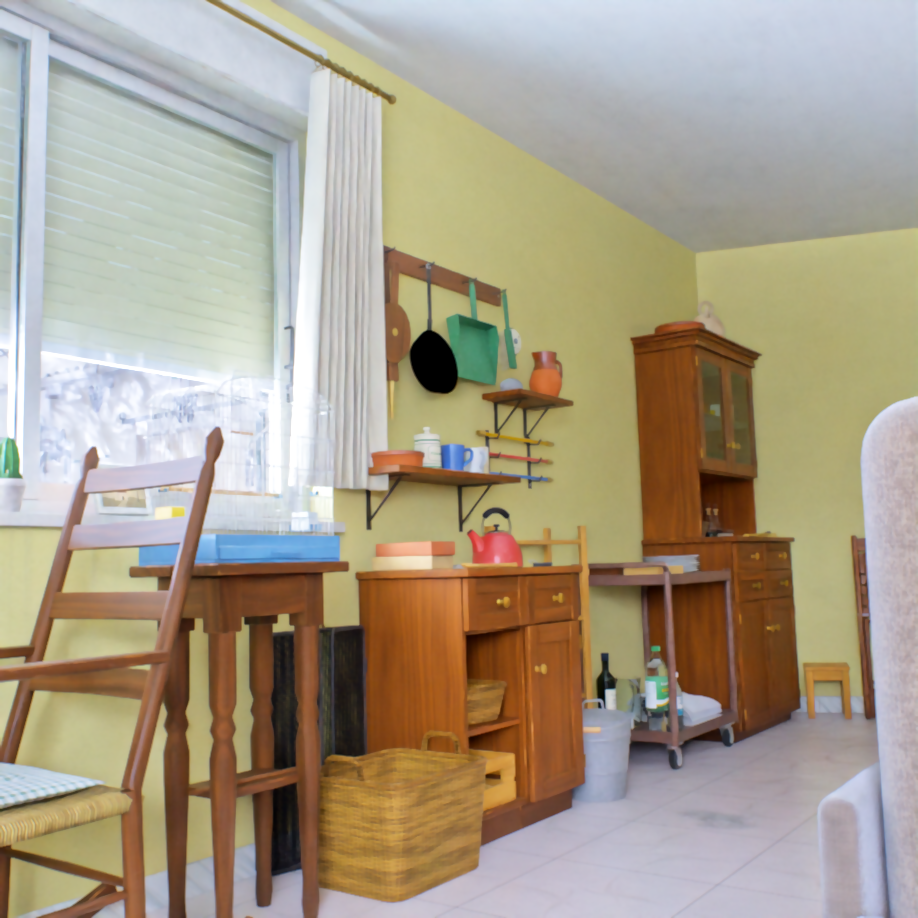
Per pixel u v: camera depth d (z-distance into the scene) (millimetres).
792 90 3578
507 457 3682
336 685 2786
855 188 4551
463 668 2754
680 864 2578
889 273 5142
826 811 648
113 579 2335
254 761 2365
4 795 1588
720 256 5408
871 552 665
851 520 5086
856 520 5079
